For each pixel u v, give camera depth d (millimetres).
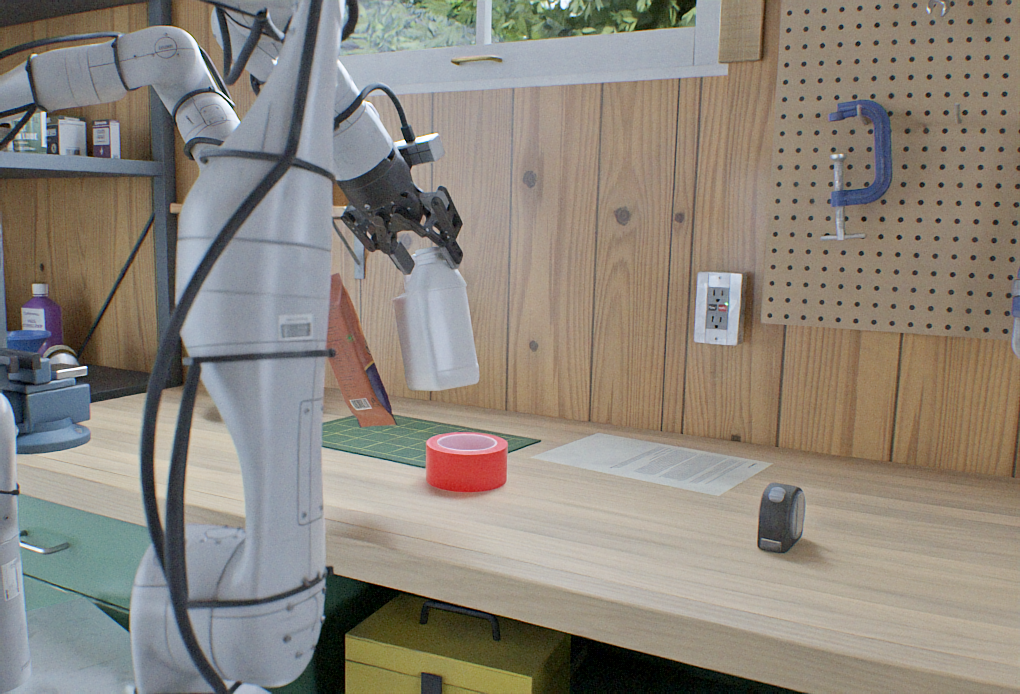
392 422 1117
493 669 1229
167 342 452
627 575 922
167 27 1084
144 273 2122
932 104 1279
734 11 1404
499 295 1679
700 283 1455
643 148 1515
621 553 982
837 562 971
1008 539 1046
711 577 922
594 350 1601
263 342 532
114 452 1355
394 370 1816
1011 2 1212
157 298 2112
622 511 1124
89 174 1977
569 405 1638
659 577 919
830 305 1379
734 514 1123
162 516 1151
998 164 1248
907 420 1372
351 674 1326
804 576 930
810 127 1362
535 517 1094
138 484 1199
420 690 1281
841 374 1409
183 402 497
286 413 542
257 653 533
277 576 537
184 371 2099
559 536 1030
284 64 543
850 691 766
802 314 1400
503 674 1224
